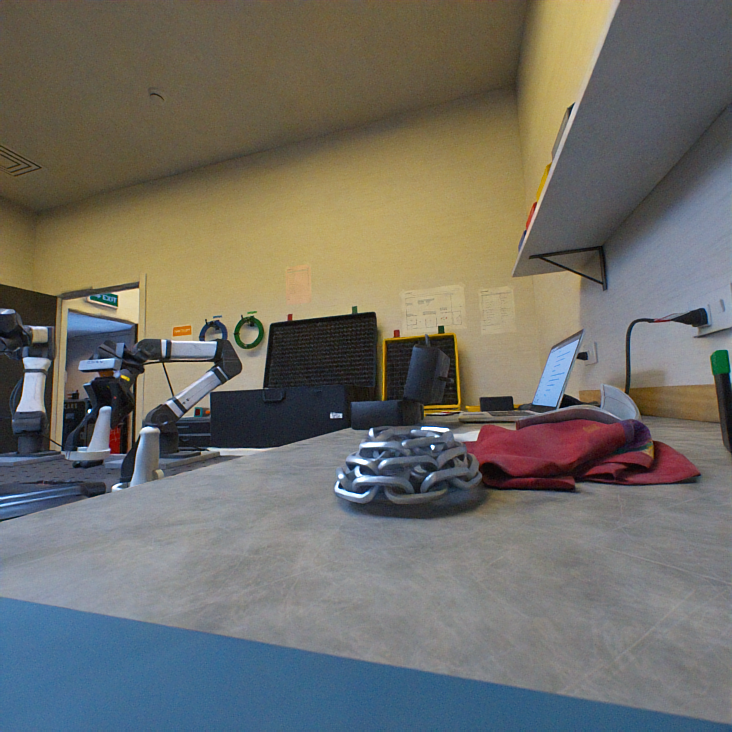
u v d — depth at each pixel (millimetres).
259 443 1755
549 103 1539
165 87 2186
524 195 2181
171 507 224
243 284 2714
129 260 3071
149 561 146
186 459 976
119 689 77
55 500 504
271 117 2446
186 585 125
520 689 73
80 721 69
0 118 2366
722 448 359
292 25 1856
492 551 143
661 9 414
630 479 236
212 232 2840
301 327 2465
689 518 170
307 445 521
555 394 828
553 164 702
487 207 2239
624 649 86
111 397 923
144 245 3036
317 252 2555
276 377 2395
